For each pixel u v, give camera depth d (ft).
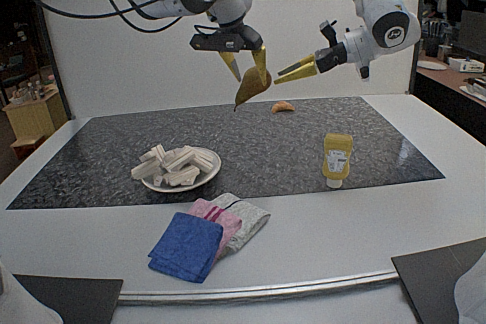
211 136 3.529
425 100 5.122
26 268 1.826
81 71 4.133
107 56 4.053
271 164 2.898
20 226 2.236
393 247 1.866
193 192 2.574
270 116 3.953
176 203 2.460
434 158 2.796
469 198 2.198
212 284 1.736
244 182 2.661
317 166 2.813
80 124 4.261
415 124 3.525
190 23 3.902
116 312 1.559
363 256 1.833
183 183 2.506
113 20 3.792
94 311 1.471
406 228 2.005
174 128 3.813
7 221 2.294
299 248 1.950
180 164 2.466
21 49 22.117
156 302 1.599
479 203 2.126
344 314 1.485
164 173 2.683
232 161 2.993
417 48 4.125
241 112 4.142
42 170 3.075
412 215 2.115
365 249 1.883
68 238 2.115
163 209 2.398
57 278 1.667
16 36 25.770
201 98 4.489
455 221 1.993
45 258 1.922
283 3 3.817
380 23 1.742
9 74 20.624
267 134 3.481
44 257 1.930
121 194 2.600
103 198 2.558
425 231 1.952
